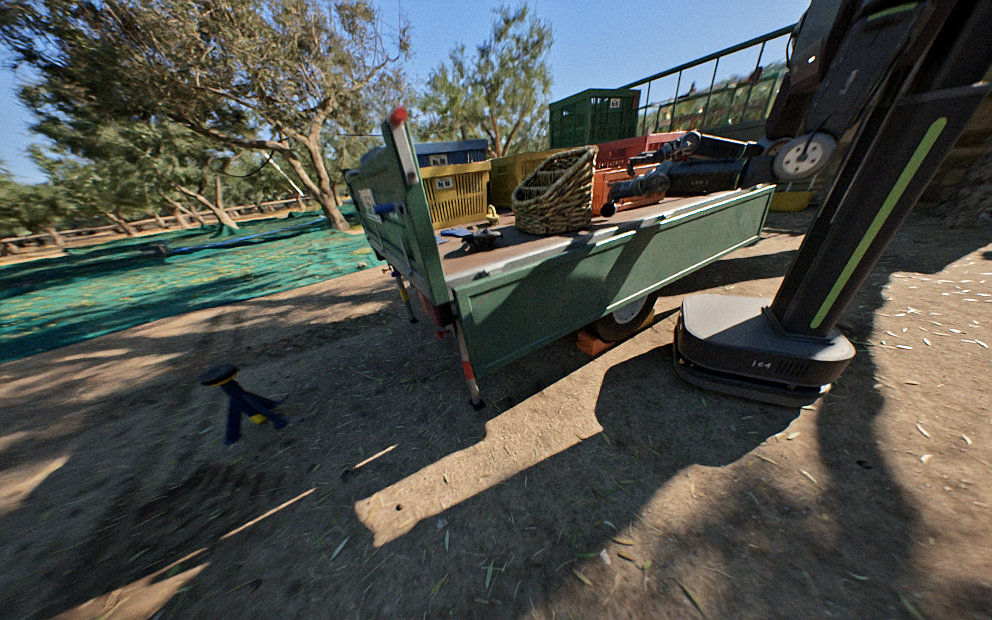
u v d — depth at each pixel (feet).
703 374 3.194
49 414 4.671
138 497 3.051
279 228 31.525
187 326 7.531
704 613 1.796
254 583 2.221
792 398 2.856
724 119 88.196
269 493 2.906
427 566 2.194
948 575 1.811
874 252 2.278
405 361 4.774
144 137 22.628
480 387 3.962
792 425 2.868
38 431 4.303
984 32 1.632
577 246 2.885
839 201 2.407
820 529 2.096
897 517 2.106
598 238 3.011
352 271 10.503
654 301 4.475
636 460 2.741
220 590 2.217
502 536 2.312
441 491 2.707
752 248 7.551
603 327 3.974
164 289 11.658
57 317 9.849
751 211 4.578
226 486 3.041
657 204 4.108
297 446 3.418
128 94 13.577
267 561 2.356
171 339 6.879
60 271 21.287
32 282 18.020
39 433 4.256
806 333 2.788
